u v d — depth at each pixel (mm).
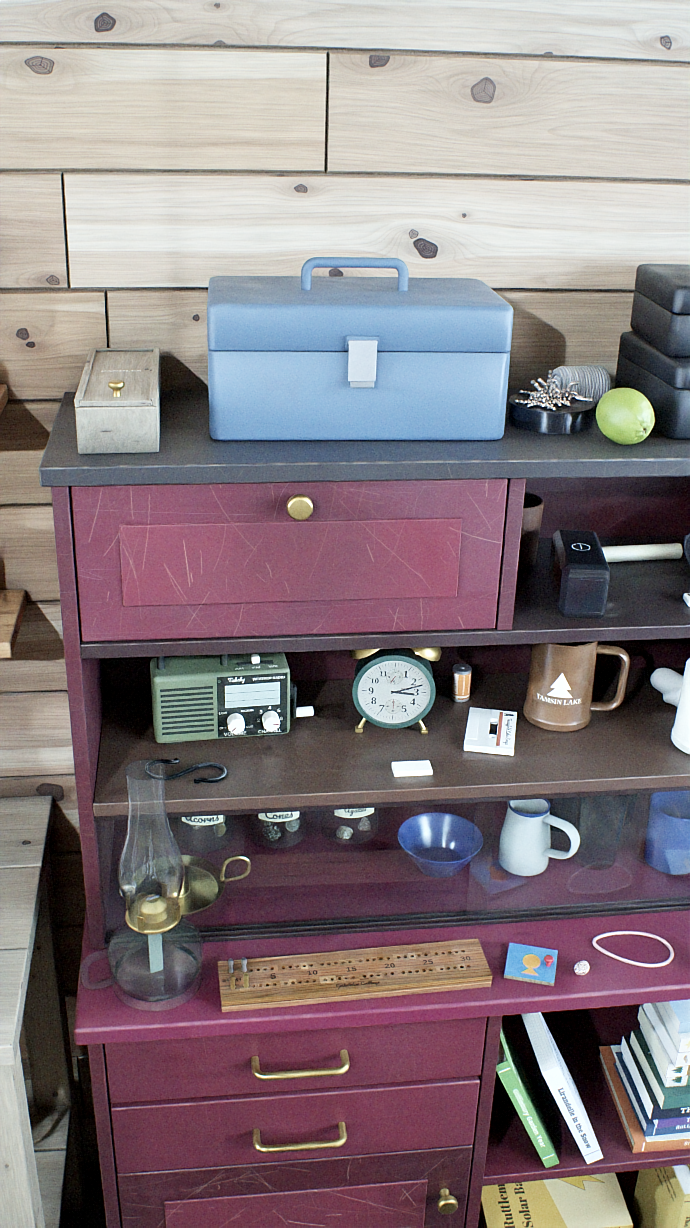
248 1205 1563
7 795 1738
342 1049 1467
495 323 1283
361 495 1291
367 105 1401
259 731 1549
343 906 1595
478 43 1387
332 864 1678
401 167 1436
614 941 1542
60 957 1841
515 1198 1837
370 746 1547
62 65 1341
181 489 1263
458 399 1316
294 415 1307
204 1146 1510
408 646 1374
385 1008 1423
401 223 1464
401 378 1300
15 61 1332
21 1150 1399
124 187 1406
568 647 1540
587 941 1541
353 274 1484
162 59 1351
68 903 1832
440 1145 1563
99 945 1500
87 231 1422
